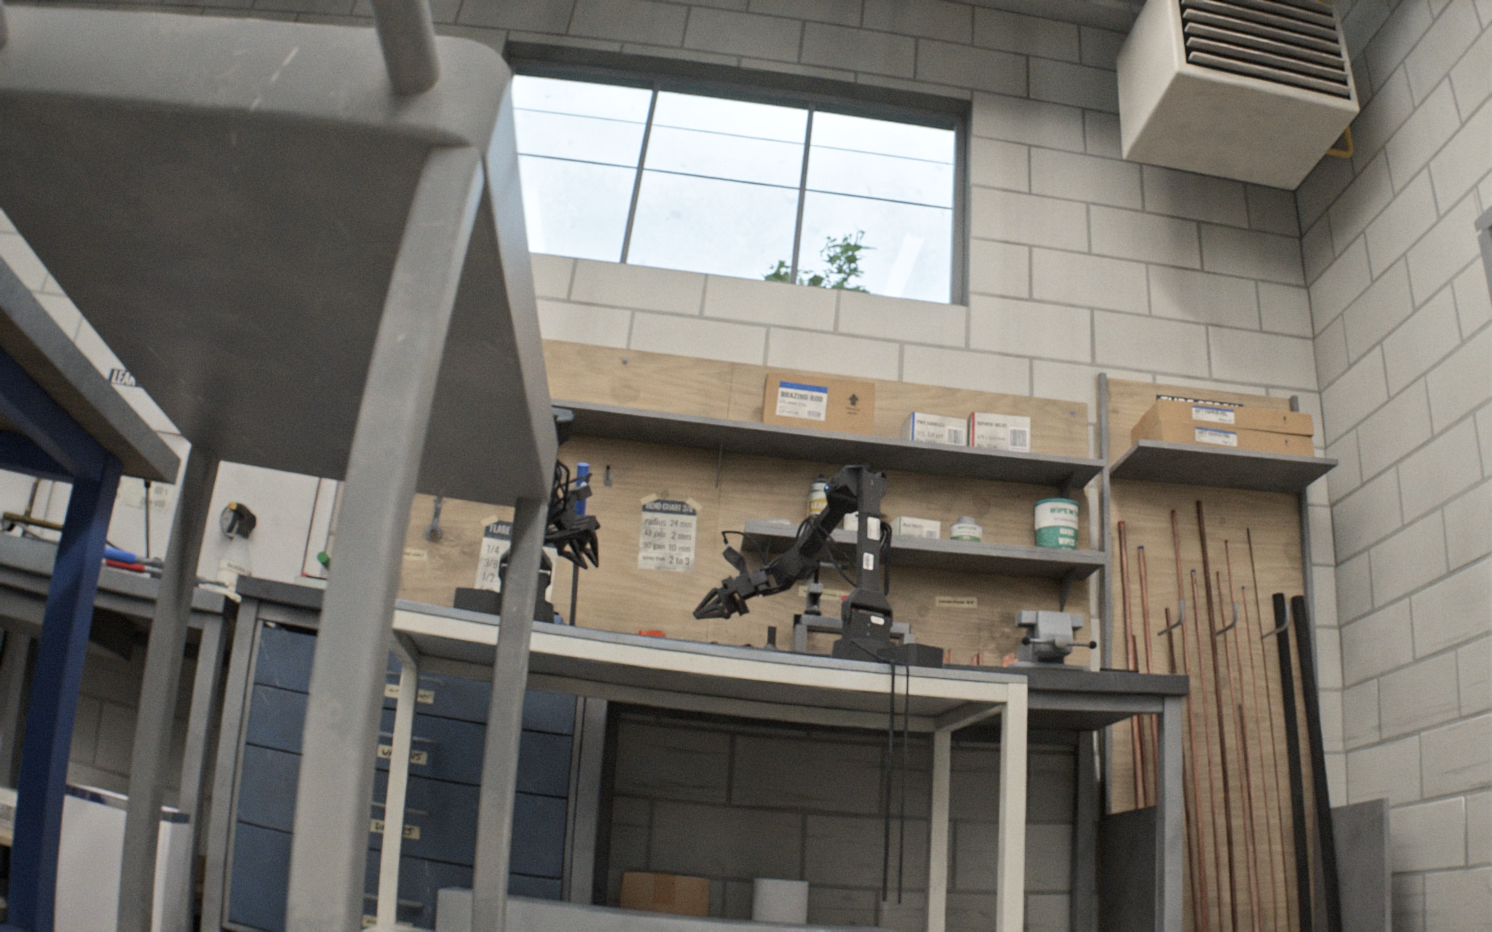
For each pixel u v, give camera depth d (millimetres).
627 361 3378
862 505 2375
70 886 1321
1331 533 3650
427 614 1819
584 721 2325
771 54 3983
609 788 2816
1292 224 4151
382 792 2158
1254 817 3039
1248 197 4159
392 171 654
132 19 604
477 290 786
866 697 2249
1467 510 2949
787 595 3191
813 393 3252
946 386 3588
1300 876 2987
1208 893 3044
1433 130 3316
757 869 2874
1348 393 3677
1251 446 3386
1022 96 4132
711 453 3317
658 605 3101
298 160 642
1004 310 3742
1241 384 3816
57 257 749
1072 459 3325
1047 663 2570
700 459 3303
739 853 2882
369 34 638
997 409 3565
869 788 3030
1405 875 2891
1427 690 2987
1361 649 3366
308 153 635
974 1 4256
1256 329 3921
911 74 4070
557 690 2234
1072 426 3593
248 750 2117
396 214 697
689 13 3992
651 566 3142
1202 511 3532
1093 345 3758
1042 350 3710
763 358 3502
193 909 1961
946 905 2929
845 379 3502
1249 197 4159
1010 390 3628
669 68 3939
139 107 587
